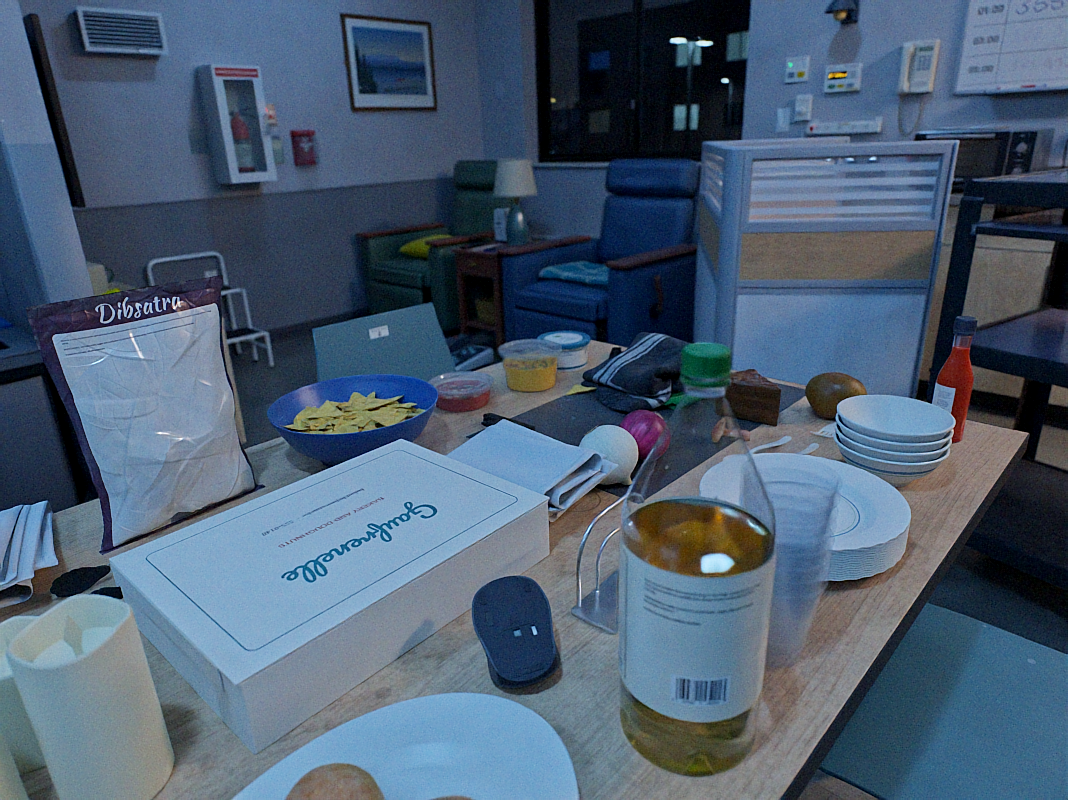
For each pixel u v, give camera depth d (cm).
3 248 244.3
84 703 46.2
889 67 329.7
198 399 86.6
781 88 366.5
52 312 74.7
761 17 363.6
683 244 365.0
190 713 58.9
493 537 71.0
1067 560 165.8
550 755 51.5
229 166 381.4
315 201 442.1
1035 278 272.0
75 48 336.0
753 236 208.8
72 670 45.2
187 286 84.7
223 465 91.1
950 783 82.2
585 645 65.0
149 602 62.2
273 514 75.6
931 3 311.6
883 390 218.4
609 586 72.7
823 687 59.1
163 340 82.3
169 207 381.4
